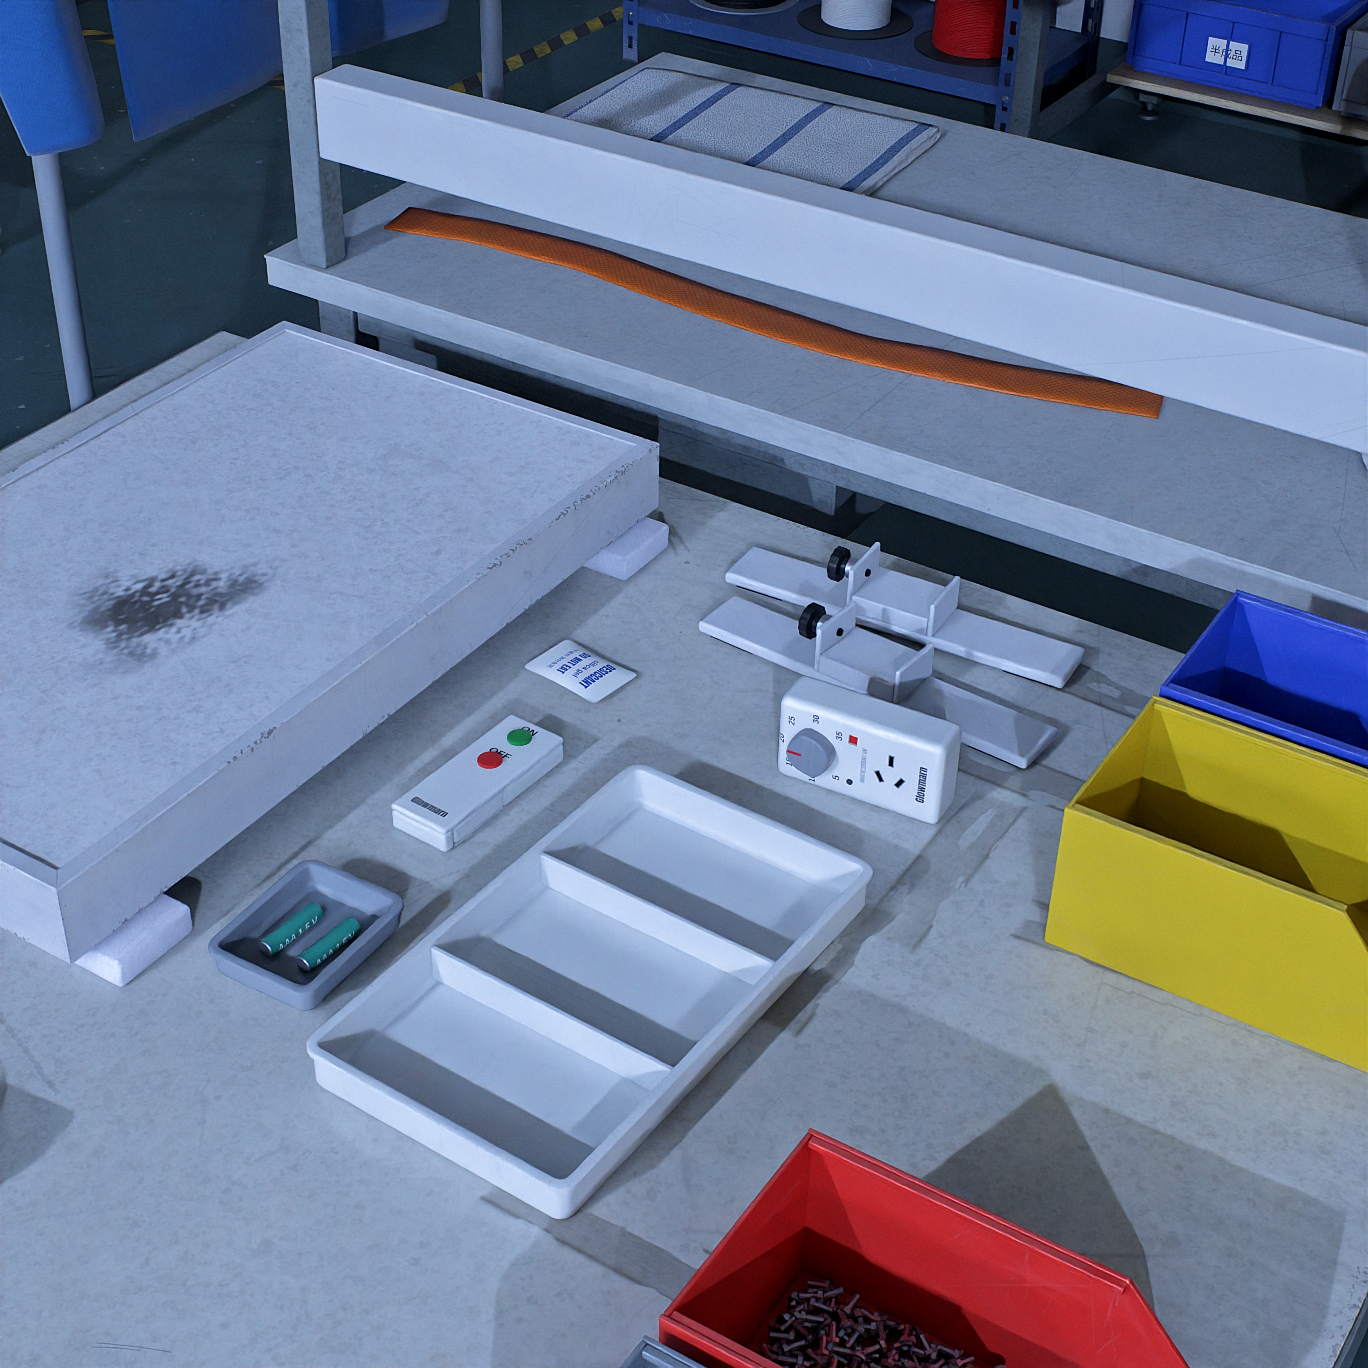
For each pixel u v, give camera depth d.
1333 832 1.262
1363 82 3.813
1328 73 3.837
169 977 1.217
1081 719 1.436
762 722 1.426
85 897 1.185
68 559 1.439
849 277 1.562
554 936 1.245
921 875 1.302
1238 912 1.167
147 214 3.861
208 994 1.206
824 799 1.360
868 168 2.026
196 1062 1.163
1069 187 2.028
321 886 1.273
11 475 1.523
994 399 1.676
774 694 1.452
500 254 1.878
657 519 1.635
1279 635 1.381
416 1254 1.060
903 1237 0.998
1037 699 1.453
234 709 1.305
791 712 1.346
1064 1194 1.099
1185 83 3.985
